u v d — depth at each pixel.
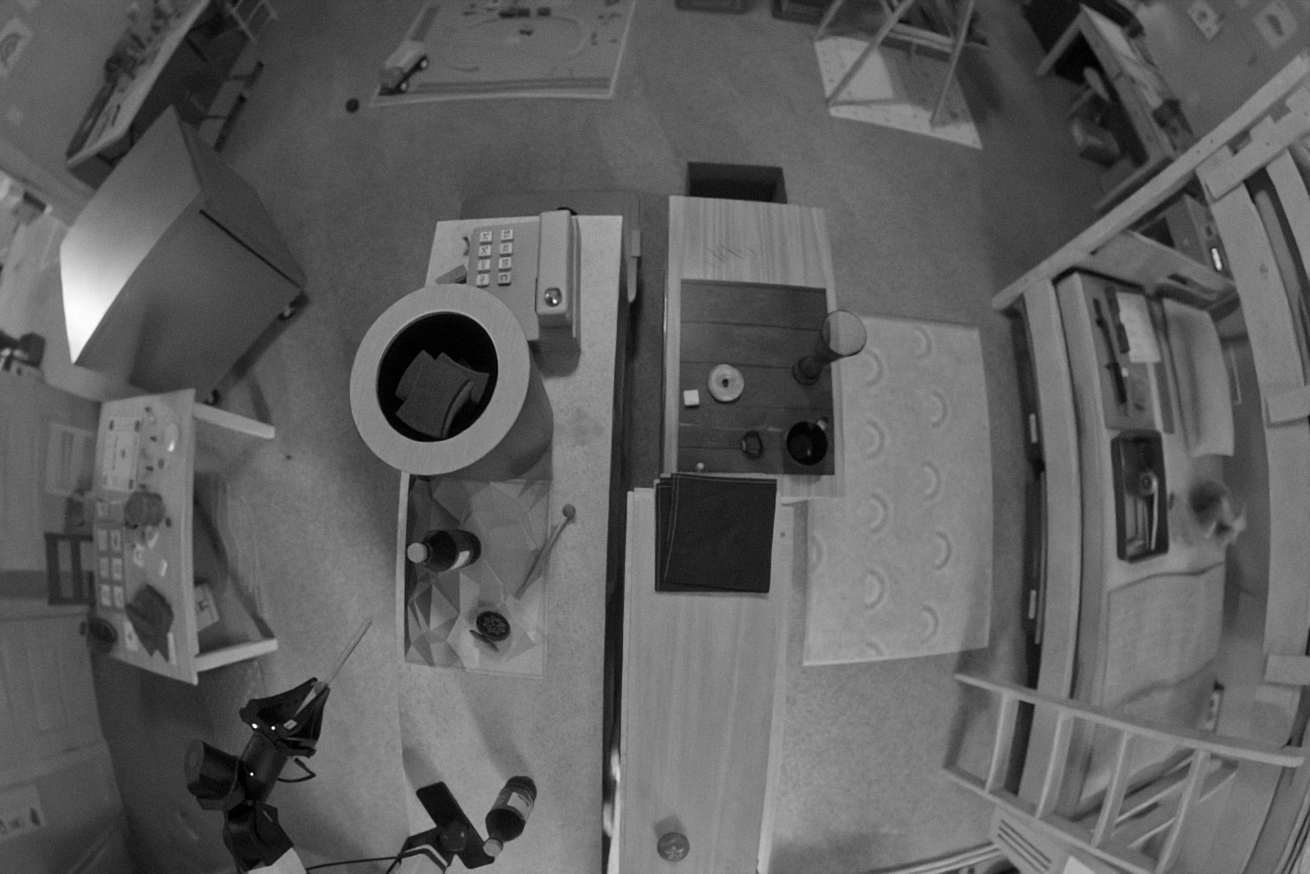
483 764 0.832
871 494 1.675
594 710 0.852
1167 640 1.130
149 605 1.078
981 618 1.608
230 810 0.405
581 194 1.531
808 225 1.310
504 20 2.006
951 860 1.434
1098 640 1.174
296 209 1.847
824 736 1.557
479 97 1.918
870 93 1.947
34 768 0.861
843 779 1.530
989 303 1.796
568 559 0.891
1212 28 0.868
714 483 0.676
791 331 1.260
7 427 1.046
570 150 1.873
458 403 0.637
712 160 1.869
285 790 1.482
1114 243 1.153
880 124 1.921
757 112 1.913
